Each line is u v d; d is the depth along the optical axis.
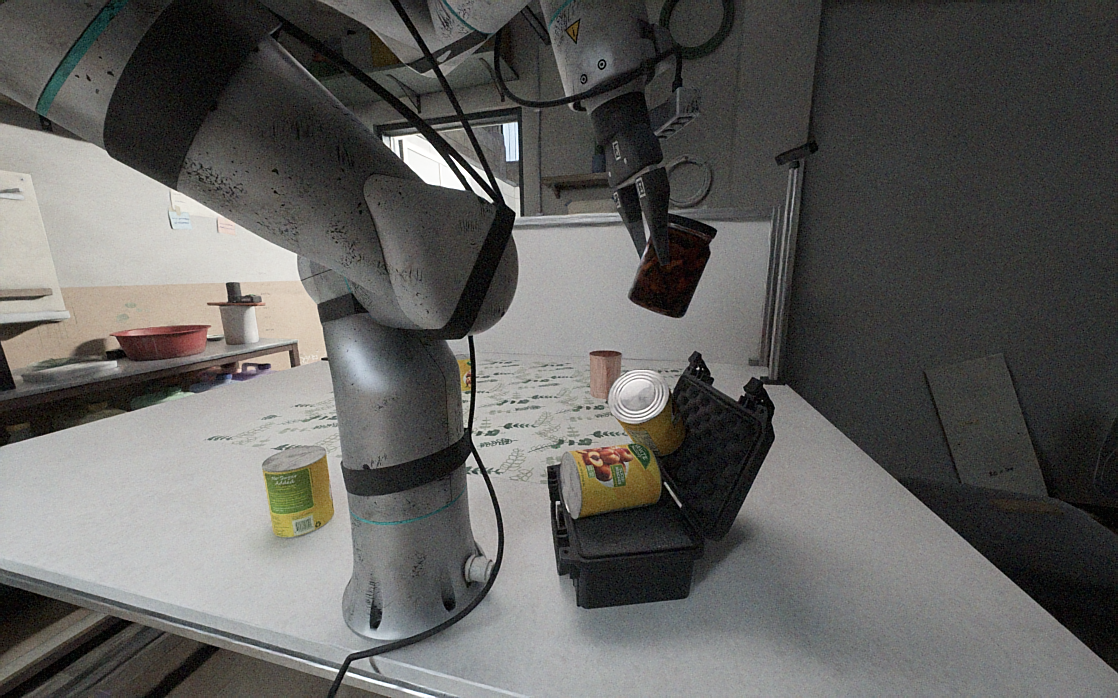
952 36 1.590
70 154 1.420
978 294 1.727
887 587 0.436
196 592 0.438
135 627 1.299
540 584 0.444
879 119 1.706
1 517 0.576
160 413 1.000
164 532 0.540
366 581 0.387
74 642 1.171
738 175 1.783
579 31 0.355
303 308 2.354
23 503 0.611
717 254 1.411
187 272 1.780
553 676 0.344
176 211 1.726
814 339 1.941
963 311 1.754
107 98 0.167
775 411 0.976
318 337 2.464
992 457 1.768
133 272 1.601
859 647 0.367
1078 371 1.683
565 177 2.004
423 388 0.359
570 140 2.081
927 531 0.528
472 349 0.426
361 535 0.380
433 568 0.392
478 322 0.318
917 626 0.388
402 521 0.371
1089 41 1.487
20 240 1.310
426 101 2.261
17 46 0.148
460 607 0.405
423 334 0.337
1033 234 1.638
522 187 2.232
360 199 0.241
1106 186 1.550
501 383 1.237
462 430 0.420
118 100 0.168
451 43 0.368
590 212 2.121
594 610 0.410
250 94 0.191
